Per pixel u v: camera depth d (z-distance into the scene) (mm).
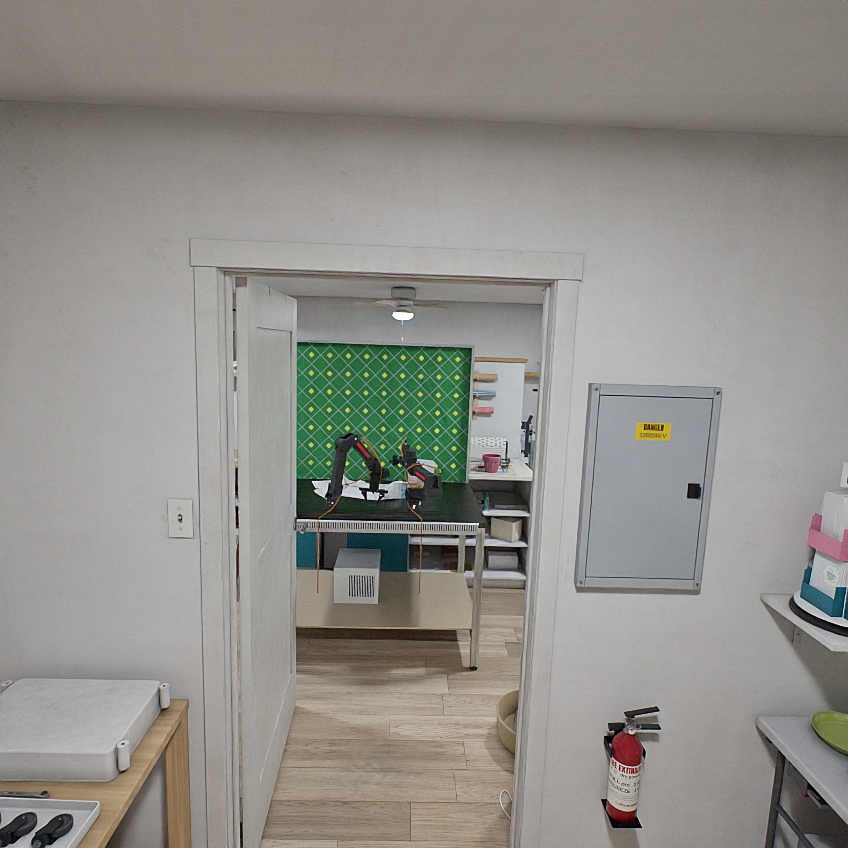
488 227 1551
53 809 1289
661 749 1792
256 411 1846
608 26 1050
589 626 1727
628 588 1712
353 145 1513
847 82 1233
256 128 1502
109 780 1384
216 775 1758
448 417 3947
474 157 1524
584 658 1741
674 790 1814
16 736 1414
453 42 1124
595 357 1609
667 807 1823
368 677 3144
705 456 1624
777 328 1609
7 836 1192
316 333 7797
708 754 1798
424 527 3074
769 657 1755
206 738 1739
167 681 1722
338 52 1178
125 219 1527
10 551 1652
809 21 1013
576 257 1554
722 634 1740
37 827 1244
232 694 1787
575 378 1616
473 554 4767
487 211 1545
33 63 1271
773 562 1710
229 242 1528
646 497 1637
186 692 1728
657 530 1652
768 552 1705
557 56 1164
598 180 1540
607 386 1586
